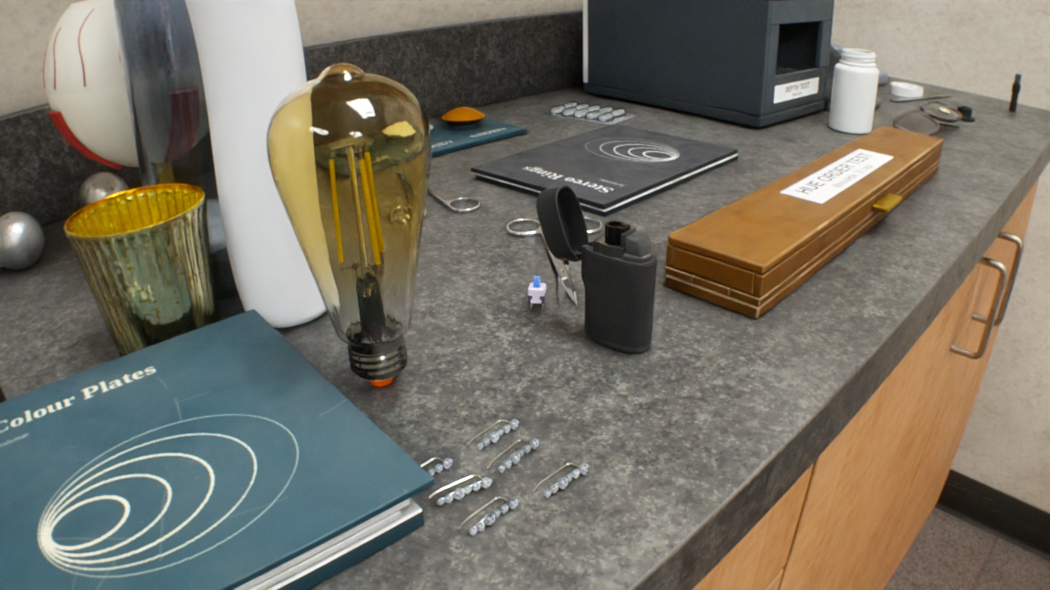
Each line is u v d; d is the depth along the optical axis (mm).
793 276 373
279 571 202
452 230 478
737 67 692
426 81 765
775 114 711
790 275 371
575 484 253
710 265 364
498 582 214
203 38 294
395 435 282
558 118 762
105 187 503
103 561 194
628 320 322
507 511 242
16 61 488
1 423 257
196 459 241
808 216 397
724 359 323
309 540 206
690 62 736
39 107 502
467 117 695
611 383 310
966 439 1240
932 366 611
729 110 720
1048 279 1033
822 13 712
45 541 200
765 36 654
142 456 241
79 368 331
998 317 695
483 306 379
